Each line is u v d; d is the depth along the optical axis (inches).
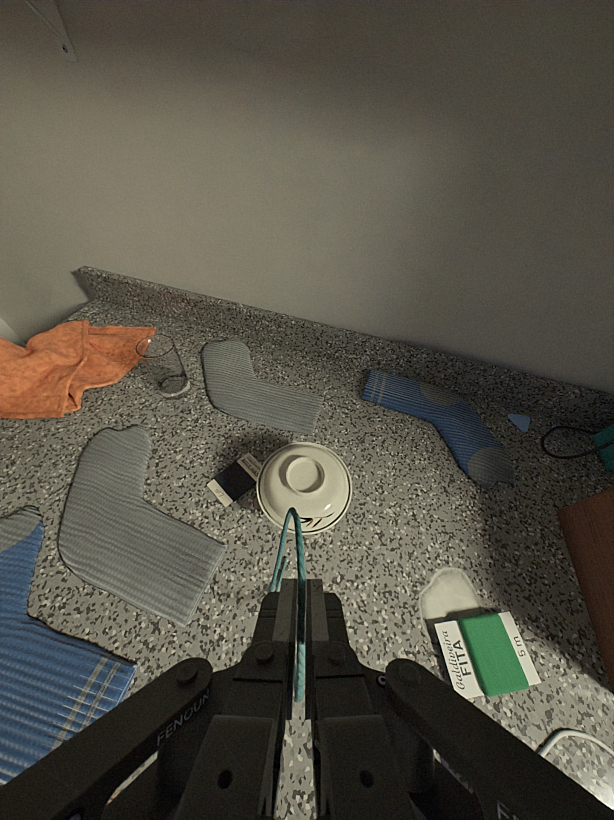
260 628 3.60
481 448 17.82
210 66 12.77
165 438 17.00
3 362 16.54
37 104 15.92
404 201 14.48
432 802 2.38
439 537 14.65
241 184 16.02
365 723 2.11
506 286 16.09
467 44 10.41
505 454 17.79
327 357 22.53
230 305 21.53
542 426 19.99
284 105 13.05
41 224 22.16
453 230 14.81
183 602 11.75
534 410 20.64
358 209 15.32
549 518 15.77
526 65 10.38
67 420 17.24
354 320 20.63
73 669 10.28
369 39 10.95
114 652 10.97
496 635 11.82
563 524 15.35
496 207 13.63
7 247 25.15
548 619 12.78
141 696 2.47
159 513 14.03
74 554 12.57
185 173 16.42
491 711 10.77
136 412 18.01
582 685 11.45
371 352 20.90
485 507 15.88
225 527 14.13
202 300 21.78
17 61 14.68
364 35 10.91
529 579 13.75
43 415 17.03
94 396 18.53
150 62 13.25
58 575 12.36
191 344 22.46
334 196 15.18
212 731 2.03
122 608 11.82
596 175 11.93
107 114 15.32
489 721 2.33
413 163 13.29
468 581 13.46
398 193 14.30
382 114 12.37
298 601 4.31
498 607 12.91
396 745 2.49
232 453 16.73
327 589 12.83
